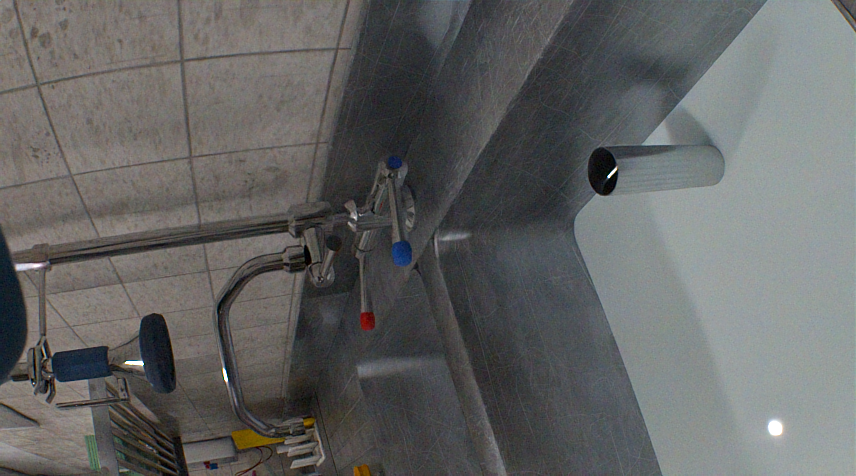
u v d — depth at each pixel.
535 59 0.405
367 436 1.134
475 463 1.088
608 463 0.575
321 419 1.733
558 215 0.682
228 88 0.500
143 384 1.254
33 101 0.397
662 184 0.440
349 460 1.399
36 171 0.478
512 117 0.462
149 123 0.497
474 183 0.549
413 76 0.555
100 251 0.532
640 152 0.426
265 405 1.849
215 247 0.768
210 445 2.207
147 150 0.532
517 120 0.468
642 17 0.378
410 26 0.487
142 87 0.451
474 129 0.511
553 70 0.416
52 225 0.571
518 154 0.521
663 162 0.432
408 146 0.670
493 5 0.446
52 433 1.492
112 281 0.749
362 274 0.730
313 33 0.475
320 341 1.281
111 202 0.583
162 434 1.708
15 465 1.906
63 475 2.412
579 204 0.670
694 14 0.384
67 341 0.883
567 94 0.451
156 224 0.662
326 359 1.443
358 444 1.242
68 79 0.398
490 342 0.605
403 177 0.596
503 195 0.591
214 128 0.544
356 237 0.718
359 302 1.001
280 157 0.632
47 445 1.645
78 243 0.524
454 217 0.606
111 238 0.541
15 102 0.385
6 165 0.446
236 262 0.831
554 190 0.614
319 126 0.605
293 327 1.182
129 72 0.427
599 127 0.514
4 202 0.492
